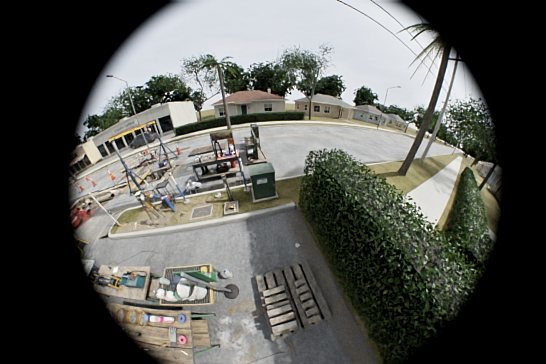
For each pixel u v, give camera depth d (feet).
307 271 6.168
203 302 3.730
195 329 2.810
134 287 2.692
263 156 18.551
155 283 4.059
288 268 6.323
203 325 3.074
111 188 11.979
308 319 4.067
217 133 10.655
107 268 2.500
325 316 4.143
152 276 4.308
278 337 3.395
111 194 9.526
